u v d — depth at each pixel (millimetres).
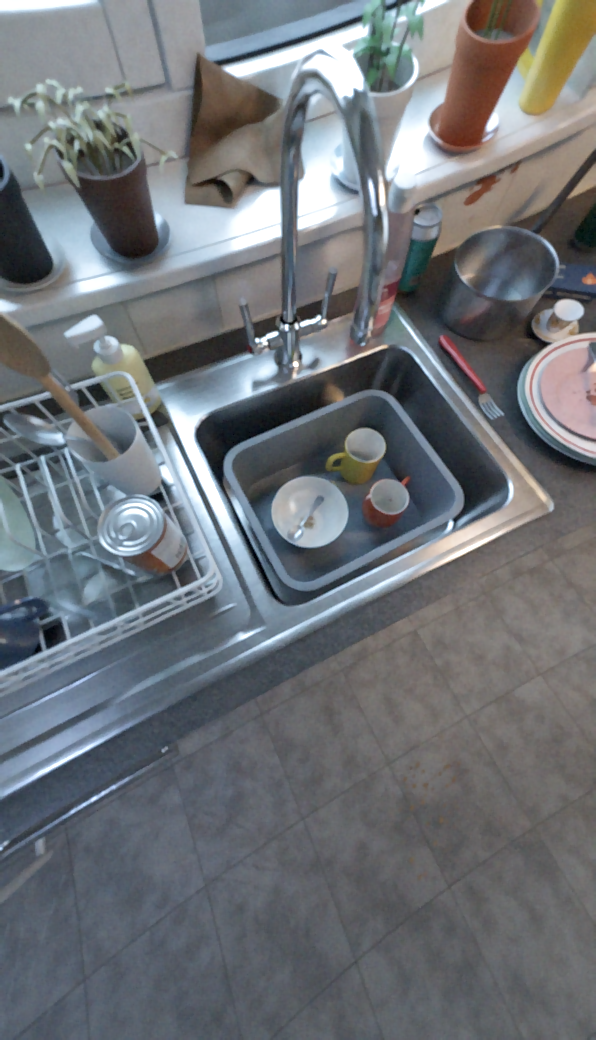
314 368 660
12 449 589
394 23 488
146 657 496
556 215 802
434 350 684
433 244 648
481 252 704
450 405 645
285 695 1312
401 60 547
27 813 437
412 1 636
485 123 615
